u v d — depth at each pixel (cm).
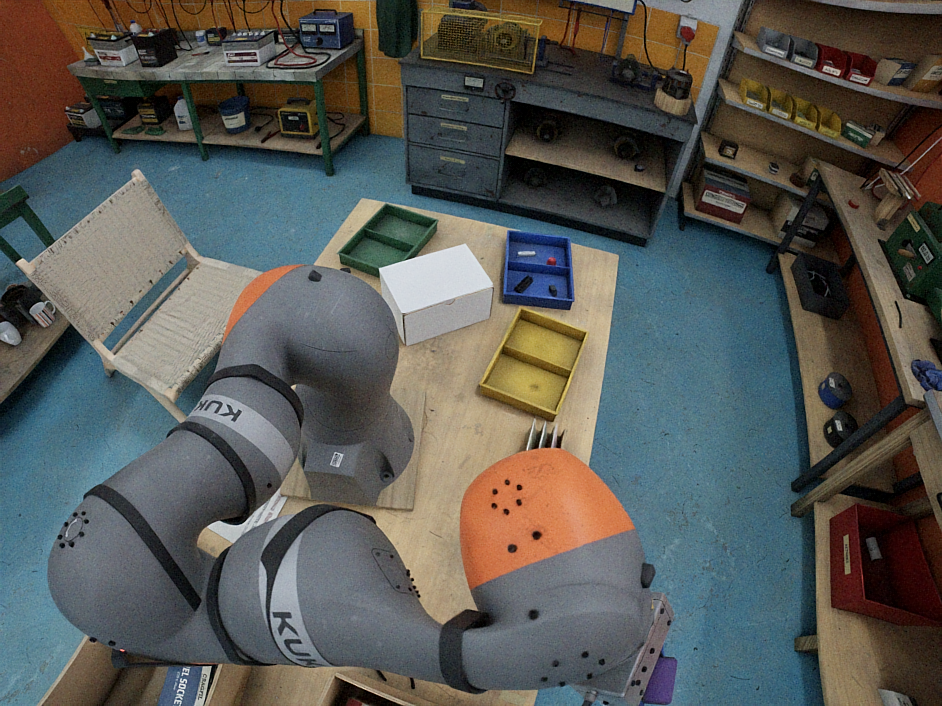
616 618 26.7
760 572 162.7
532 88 212.5
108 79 265.0
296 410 56.7
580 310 125.0
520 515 31.4
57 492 160.9
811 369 204.2
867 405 193.0
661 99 199.5
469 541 33.0
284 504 90.1
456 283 112.4
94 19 292.6
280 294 61.7
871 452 135.4
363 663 31.1
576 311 124.7
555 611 26.6
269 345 58.3
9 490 159.0
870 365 208.5
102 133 321.0
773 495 183.1
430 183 274.9
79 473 167.4
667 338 231.9
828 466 163.6
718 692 135.2
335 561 32.3
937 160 186.5
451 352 114.7
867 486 167.1
